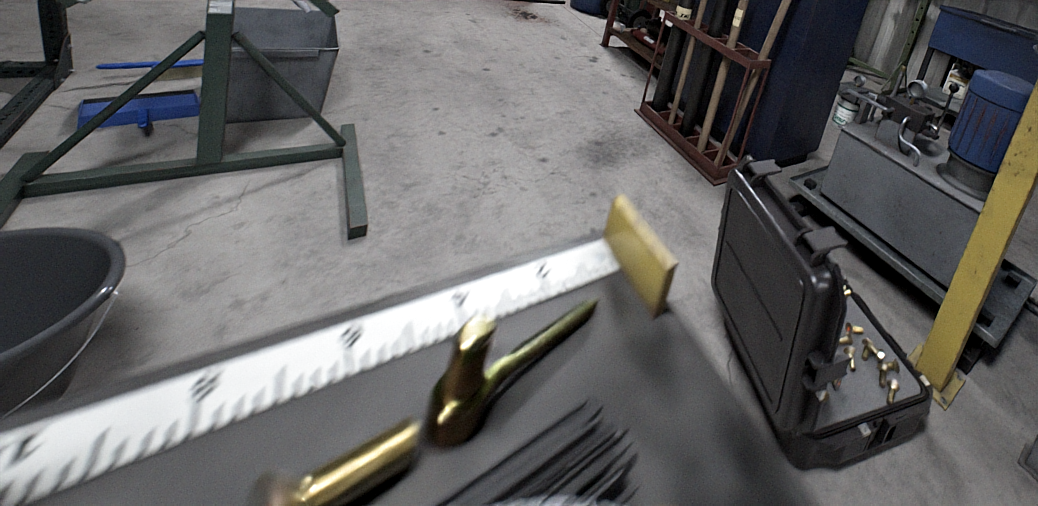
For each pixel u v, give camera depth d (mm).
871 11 4909
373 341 236
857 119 1912
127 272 1034
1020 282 1693
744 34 2314
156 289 1017
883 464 1072
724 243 1195
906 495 1022
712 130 2444
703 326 1302
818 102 2304
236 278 1085
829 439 981
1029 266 2055
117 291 992
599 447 199
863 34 4956
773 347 970
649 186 1869
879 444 1064
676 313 303
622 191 1791
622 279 318
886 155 1677
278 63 1587
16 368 692
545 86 2486
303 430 196
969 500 1047
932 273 1540
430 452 200
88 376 846
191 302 1010
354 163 1495
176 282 1041
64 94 1498
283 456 187
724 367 1199
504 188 1628
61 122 1386
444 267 1261
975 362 1441
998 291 1606
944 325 1294
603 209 1662
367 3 2942
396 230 1336
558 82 2577
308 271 1148
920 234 1578
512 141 1915
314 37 1959
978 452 1162
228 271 1096
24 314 843
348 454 179
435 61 2422
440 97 2094
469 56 2592
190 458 179
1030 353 1542
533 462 192
